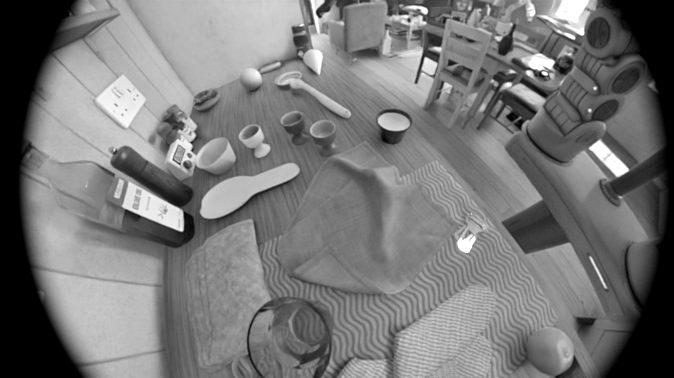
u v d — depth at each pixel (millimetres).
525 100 1043
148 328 165
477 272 207
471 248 225
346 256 240
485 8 2105
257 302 192
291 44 635
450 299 192
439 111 1738
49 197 96
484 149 1413
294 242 243
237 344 153
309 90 435
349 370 154
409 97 1911
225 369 165
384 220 239
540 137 333
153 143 328
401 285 210
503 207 1110
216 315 179
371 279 220
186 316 202
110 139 212
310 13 589
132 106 272
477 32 875
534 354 119
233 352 149
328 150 338
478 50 956
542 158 335
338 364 169
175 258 256
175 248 266
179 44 437
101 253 148
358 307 204
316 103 453
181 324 195
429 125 1629
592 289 664
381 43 2395
